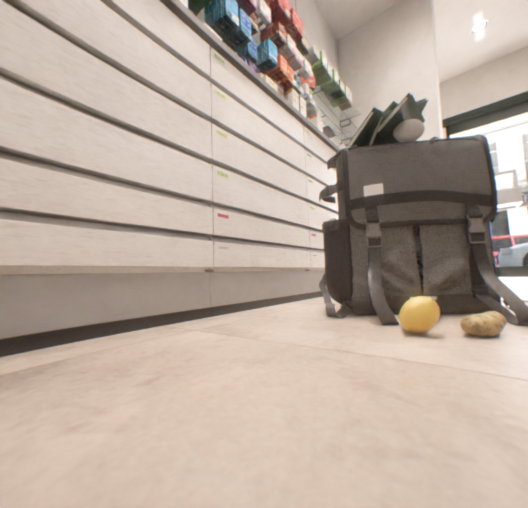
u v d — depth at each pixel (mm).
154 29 746
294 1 2553
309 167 1426
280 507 143
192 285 796
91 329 576
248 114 1047
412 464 172
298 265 1246
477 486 157
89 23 615
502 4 3160
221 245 873
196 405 257
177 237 762
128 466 179
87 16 614
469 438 198
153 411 249
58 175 538
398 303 737
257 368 354
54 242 523
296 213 1274
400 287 726
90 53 626
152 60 731
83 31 604
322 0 2936
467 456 180
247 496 151
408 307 507
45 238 513
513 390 274
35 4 544
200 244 806
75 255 548
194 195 804
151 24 740
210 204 871
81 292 570
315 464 173
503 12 3251
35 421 245
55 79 552
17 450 207
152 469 175
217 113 911
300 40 2167
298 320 720
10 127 492
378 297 629
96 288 593
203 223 822
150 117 710
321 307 983
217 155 894
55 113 545
